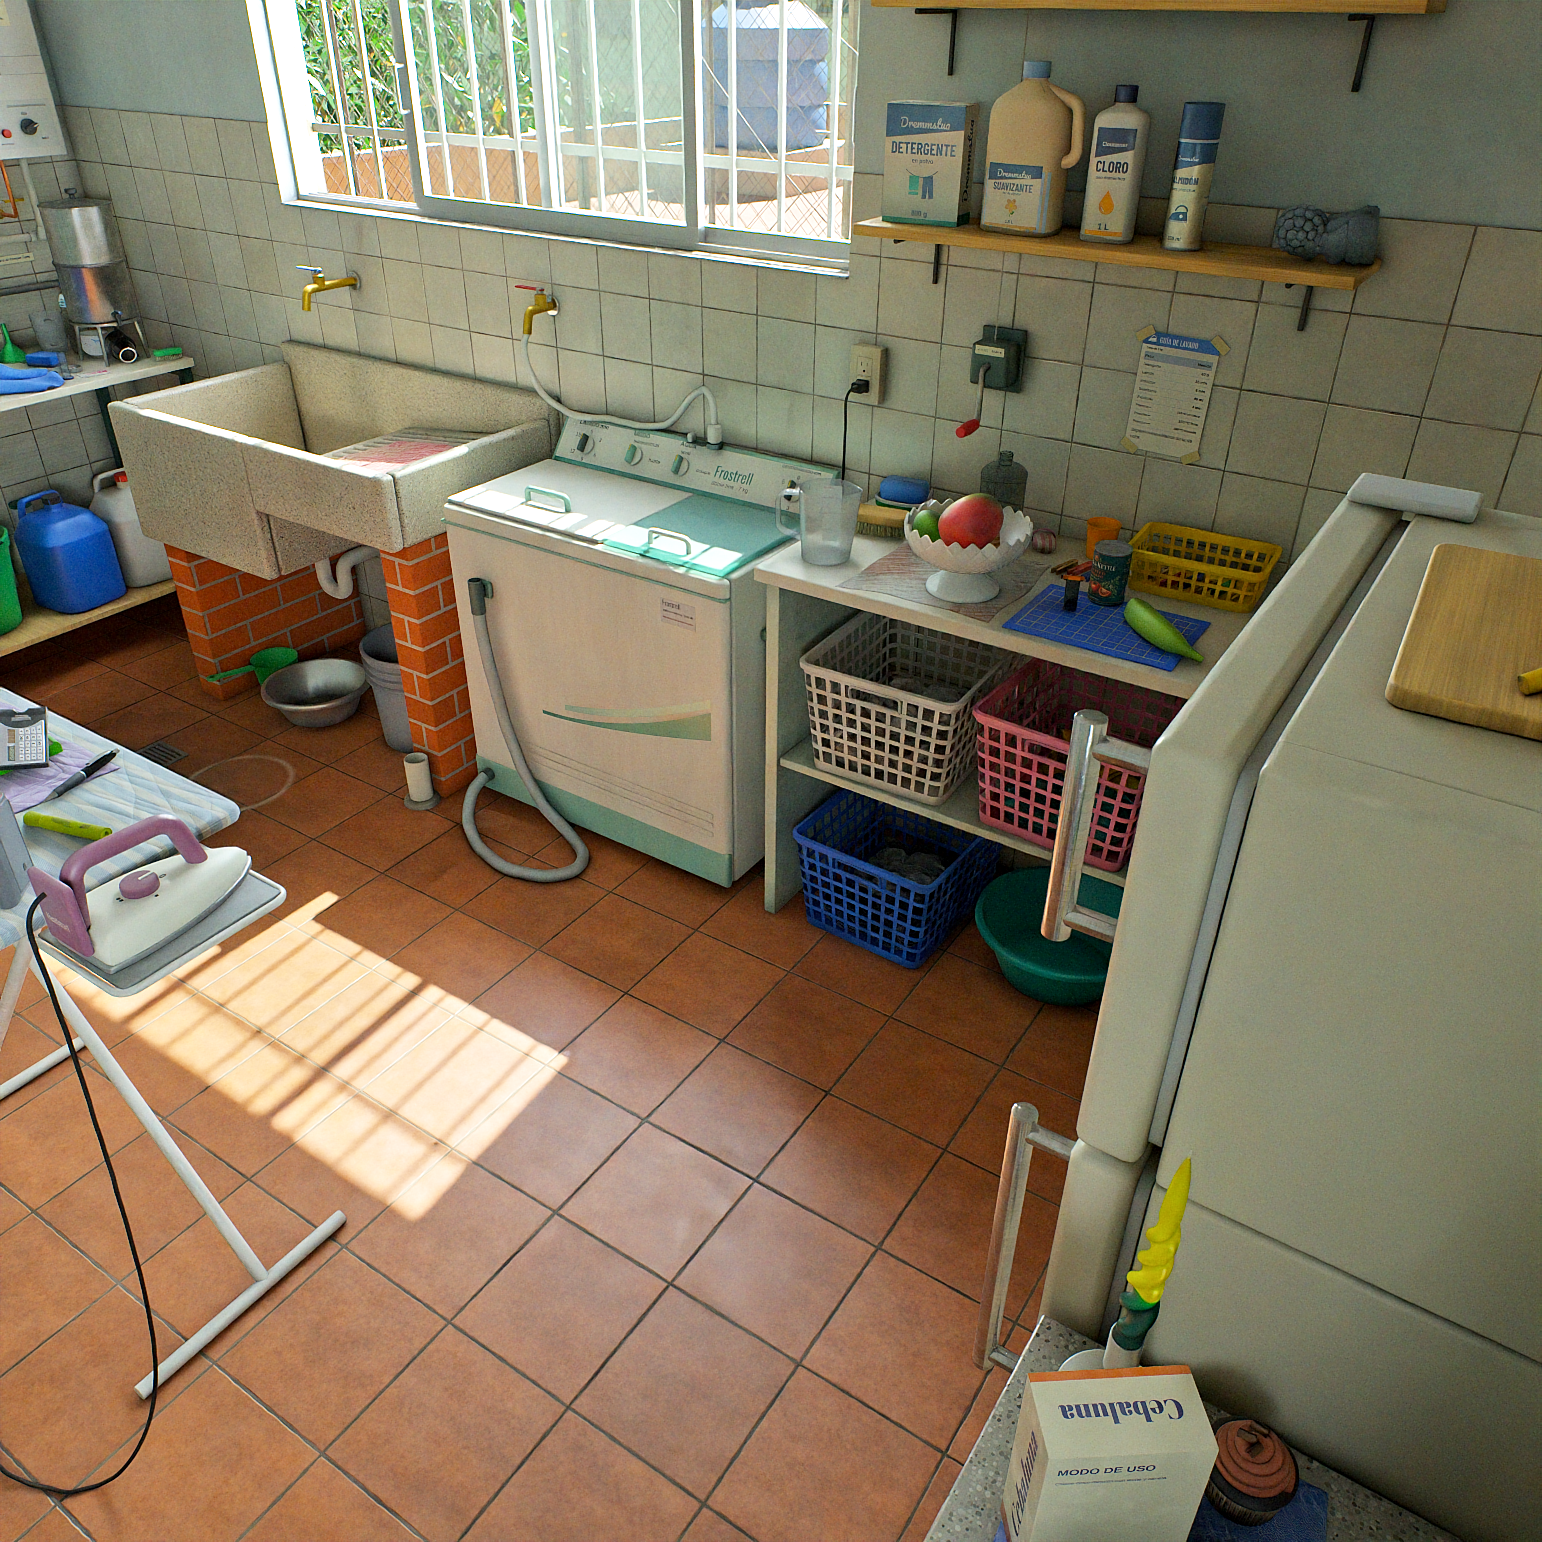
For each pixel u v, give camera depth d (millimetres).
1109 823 2271
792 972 2661
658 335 2868
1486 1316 782
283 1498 1722
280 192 3359
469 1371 1884
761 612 2607
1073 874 856
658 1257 2057
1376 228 1883
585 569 2653
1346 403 2124
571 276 2933
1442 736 733
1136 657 2048
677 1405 1841
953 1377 1882
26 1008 2548
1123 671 2033
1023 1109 998
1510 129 1841
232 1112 2316
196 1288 2001
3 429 3858
